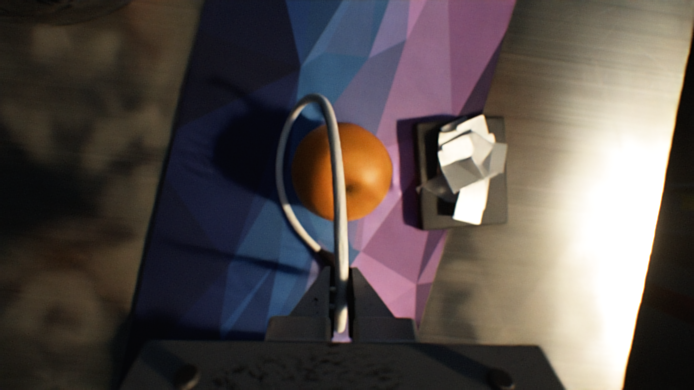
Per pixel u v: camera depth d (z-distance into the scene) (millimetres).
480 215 271
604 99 288
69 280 286
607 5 282
